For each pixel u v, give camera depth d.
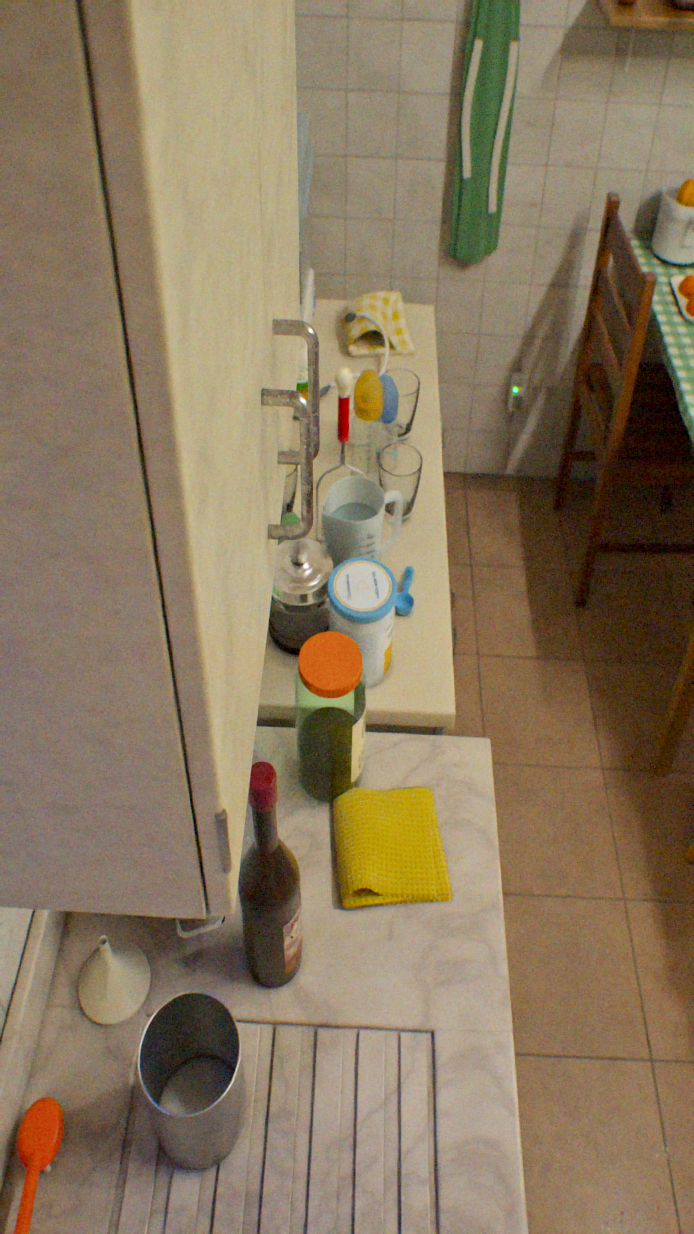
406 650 1.409
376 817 1.218
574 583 2.857
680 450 2.504
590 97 2.449
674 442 2.526
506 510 3.069
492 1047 1.055
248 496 0.576
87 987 1.067
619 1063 1.940
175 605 0.412
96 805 0.501
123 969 1.065
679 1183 1.796
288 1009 1.077
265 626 0.700
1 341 0.335
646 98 2.445
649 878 2.219
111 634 0.422
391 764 1.301
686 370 2.206
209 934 1.134
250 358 0.564
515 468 3.166
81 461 0.366
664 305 2.399
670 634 2.731
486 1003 1.087
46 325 0.331
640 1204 1.771
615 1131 1.854
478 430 3.083
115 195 0.303
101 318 0.328
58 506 0.379
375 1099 1.017
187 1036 1.006
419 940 1.136
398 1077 1.037
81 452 0.363
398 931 1.143
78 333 0.332
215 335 0.435
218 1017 0.976
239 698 0.562
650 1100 1.894
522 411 3.031
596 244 2.687
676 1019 2.002
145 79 0.288
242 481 0.546
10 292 0.323
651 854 2.261
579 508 3.085
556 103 2.461
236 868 0.570
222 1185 0.958
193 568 0.400
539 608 2.786
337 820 1.227
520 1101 1.887
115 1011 1.057
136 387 0.347
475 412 3.040
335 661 1.157
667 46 2.368
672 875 2.225
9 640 0.427
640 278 2.199
